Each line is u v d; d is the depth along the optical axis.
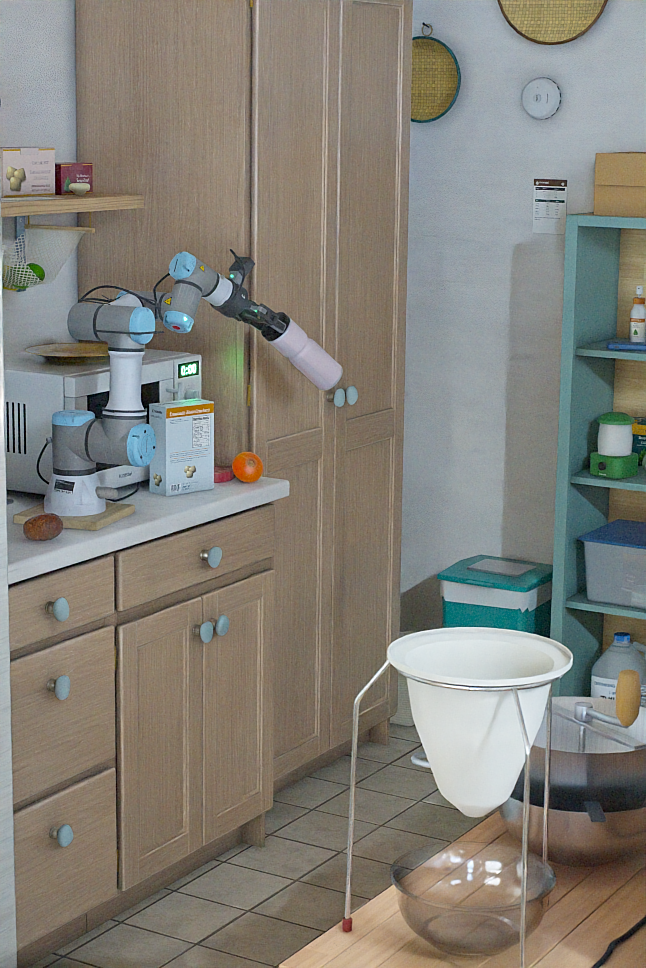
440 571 5.695
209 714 4.235
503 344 5.464
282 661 4.714
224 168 4.368
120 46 4.462
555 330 5.372
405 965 1.947
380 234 4.898
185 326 3.990
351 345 4.833
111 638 3.882
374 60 4.771
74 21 4.522
